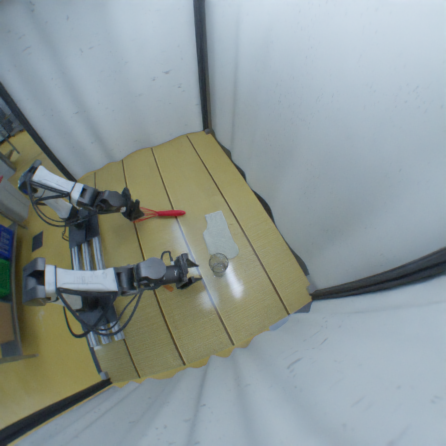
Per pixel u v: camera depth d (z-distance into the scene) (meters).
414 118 0.158
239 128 0.756
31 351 0.978
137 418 0.223
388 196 0.274
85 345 1.137
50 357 1.003
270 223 0.799
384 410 0.064
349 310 0.384
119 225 0.796
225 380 0.343
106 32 0.409
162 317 0.615
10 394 0.644
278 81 0.406
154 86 0.736
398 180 0.239
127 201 0.645
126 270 0.432
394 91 0.167
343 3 0.136
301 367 0.234
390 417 0.054
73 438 0.115
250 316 0.619
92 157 0.891
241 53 0.469
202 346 0.567
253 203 0.848
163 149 1.032
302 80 0.345
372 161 0.276
